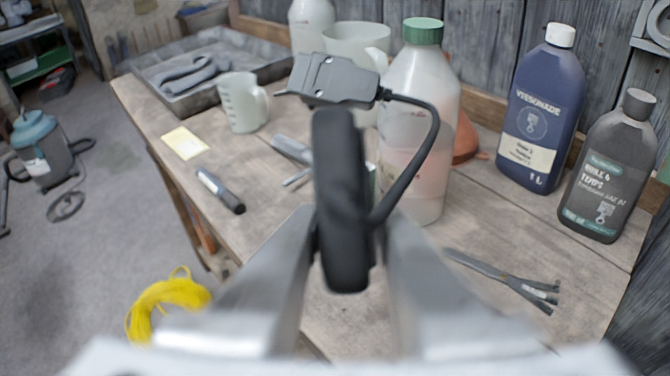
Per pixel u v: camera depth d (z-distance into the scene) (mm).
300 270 115
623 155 343
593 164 376
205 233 1276
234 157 613
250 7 1119
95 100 3047
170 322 69
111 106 2881
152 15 3335
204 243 1312
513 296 377
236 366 54
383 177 443
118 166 2129
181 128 704
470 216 476
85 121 2720
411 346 81
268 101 764
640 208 458
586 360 51
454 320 71
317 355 371
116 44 3225
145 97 848
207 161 609
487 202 494
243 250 455
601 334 324
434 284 93
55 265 1523
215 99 755
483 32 573
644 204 450
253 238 470
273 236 128
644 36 349
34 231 1715
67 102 3130
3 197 1928
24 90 3730
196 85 861
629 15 376
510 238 442
